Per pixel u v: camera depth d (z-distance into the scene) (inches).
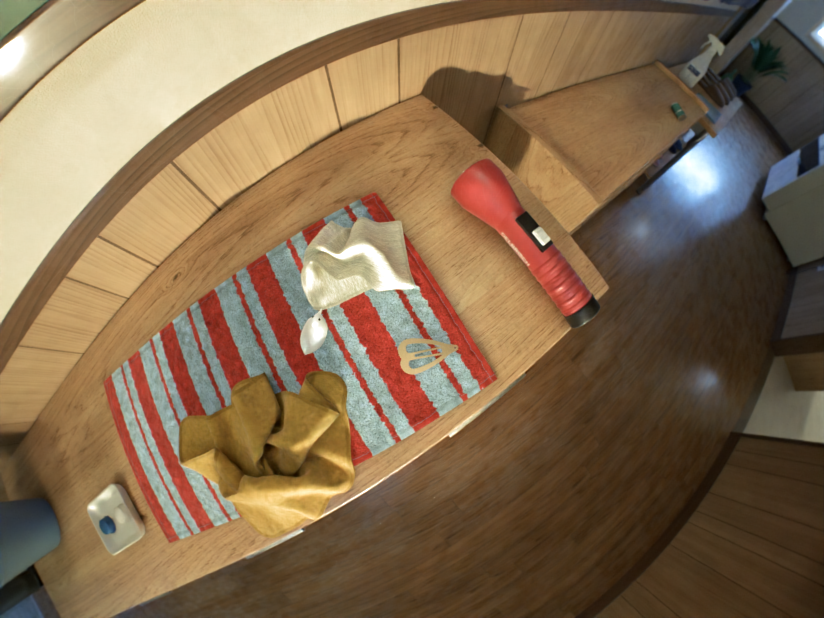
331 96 11.53
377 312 11.86
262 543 9.87
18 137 3.28
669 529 34.28
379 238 12.16
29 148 3.73
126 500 9.35
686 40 23.03
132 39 3.99
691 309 43.92
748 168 55.57
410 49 11.16
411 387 11.31
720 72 65.82
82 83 3.83
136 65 4.69
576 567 34.50
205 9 4.70
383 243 12.17
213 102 7.75
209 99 7.57
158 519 9.55
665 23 16.94
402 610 33.23
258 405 9.95
